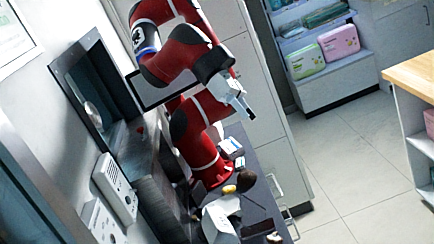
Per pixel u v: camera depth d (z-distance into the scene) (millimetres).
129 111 1613
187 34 925
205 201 1389
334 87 3339
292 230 2363
